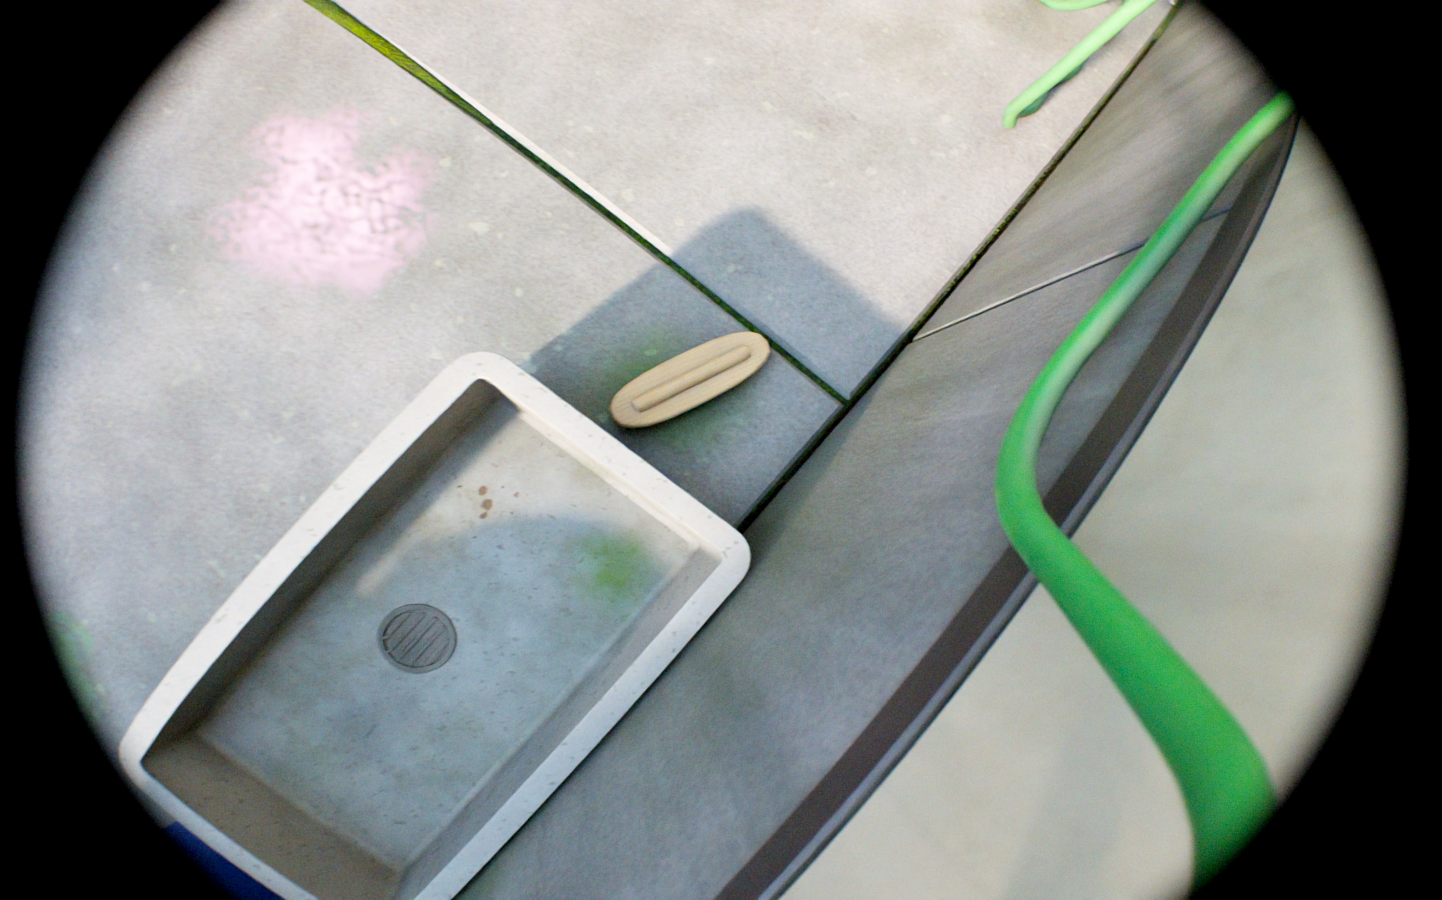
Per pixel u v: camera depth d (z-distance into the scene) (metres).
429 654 0.500
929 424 0.413
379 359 0.541
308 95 0.538
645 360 0.585
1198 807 0.076
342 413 0.532
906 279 0.641
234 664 0.438
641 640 0.472
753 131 0.620
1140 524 0.188
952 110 0.667
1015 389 0.345
